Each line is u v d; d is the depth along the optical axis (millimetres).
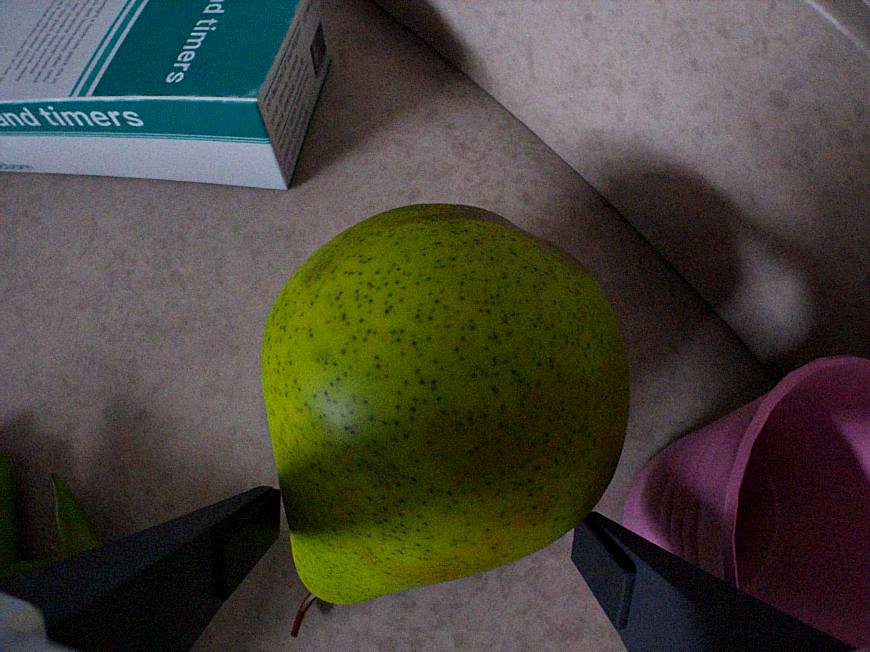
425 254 78
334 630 123
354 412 71
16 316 142
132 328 145
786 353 140
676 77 113
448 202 165
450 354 70
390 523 75
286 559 128
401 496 72
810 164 97
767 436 124
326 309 77
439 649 123
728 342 157
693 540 85
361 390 71
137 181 161
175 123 130
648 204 152
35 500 125
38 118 127
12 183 158
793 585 108
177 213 158
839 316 115
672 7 100
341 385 72
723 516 73
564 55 137
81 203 157
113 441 133
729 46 95
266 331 89
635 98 128
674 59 109
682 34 103
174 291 149
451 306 73
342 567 92
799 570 110
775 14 82
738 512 137
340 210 162
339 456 73
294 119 152
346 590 100
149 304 147
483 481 70
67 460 130
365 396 70
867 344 111
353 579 94
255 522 89
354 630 123
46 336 141
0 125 130
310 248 157
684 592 60
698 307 160
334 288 79
